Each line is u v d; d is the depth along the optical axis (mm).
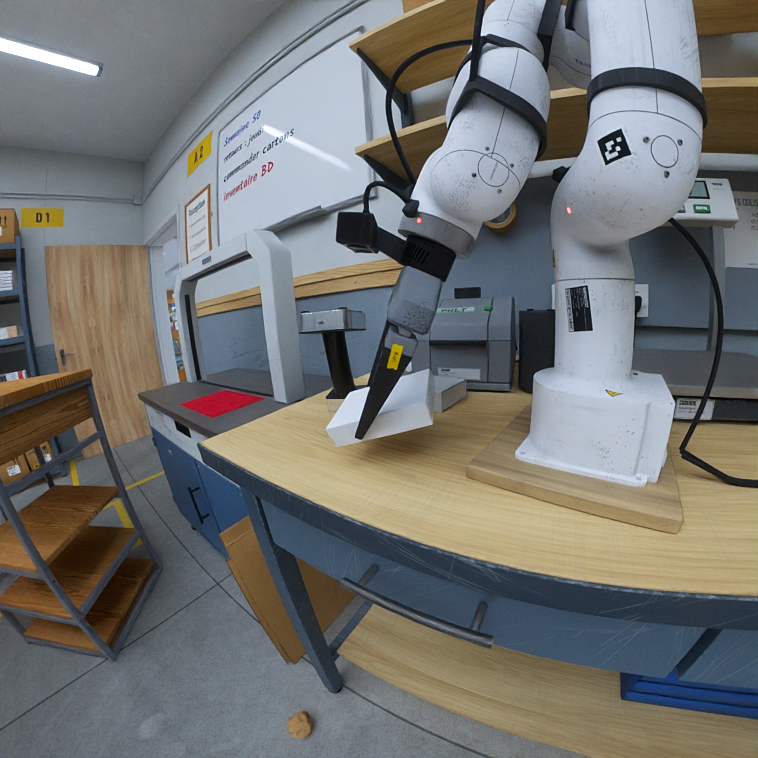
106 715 343
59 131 1294
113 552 767
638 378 239
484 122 169
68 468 1739
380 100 900
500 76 156
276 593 667
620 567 135
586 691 362
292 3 963
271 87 1140
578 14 129
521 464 257
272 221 1304
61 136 1357
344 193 1063
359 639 606
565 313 241
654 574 120
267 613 627
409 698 549
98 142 1666
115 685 436
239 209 1430
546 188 692
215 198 1568
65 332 1798
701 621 91
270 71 1141
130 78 1175
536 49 178
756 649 87
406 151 643
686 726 206
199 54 1216
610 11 86
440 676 486
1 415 415
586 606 133
